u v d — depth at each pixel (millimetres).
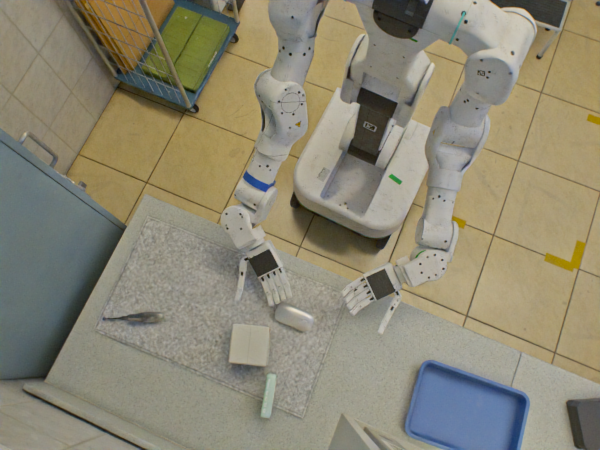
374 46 1171
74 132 2451
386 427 1352
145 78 2507
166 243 1491
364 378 1386
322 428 1353
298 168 2113
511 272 2366
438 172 1297
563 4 2490
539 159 2517
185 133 2576
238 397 1376
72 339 1423
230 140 2563
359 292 1357
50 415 1211
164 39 2514
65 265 1380
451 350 1404
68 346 1418
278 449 1340
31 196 1125
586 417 1307
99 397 1380
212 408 1370
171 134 2575
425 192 2477
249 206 1359
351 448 625
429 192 1323
